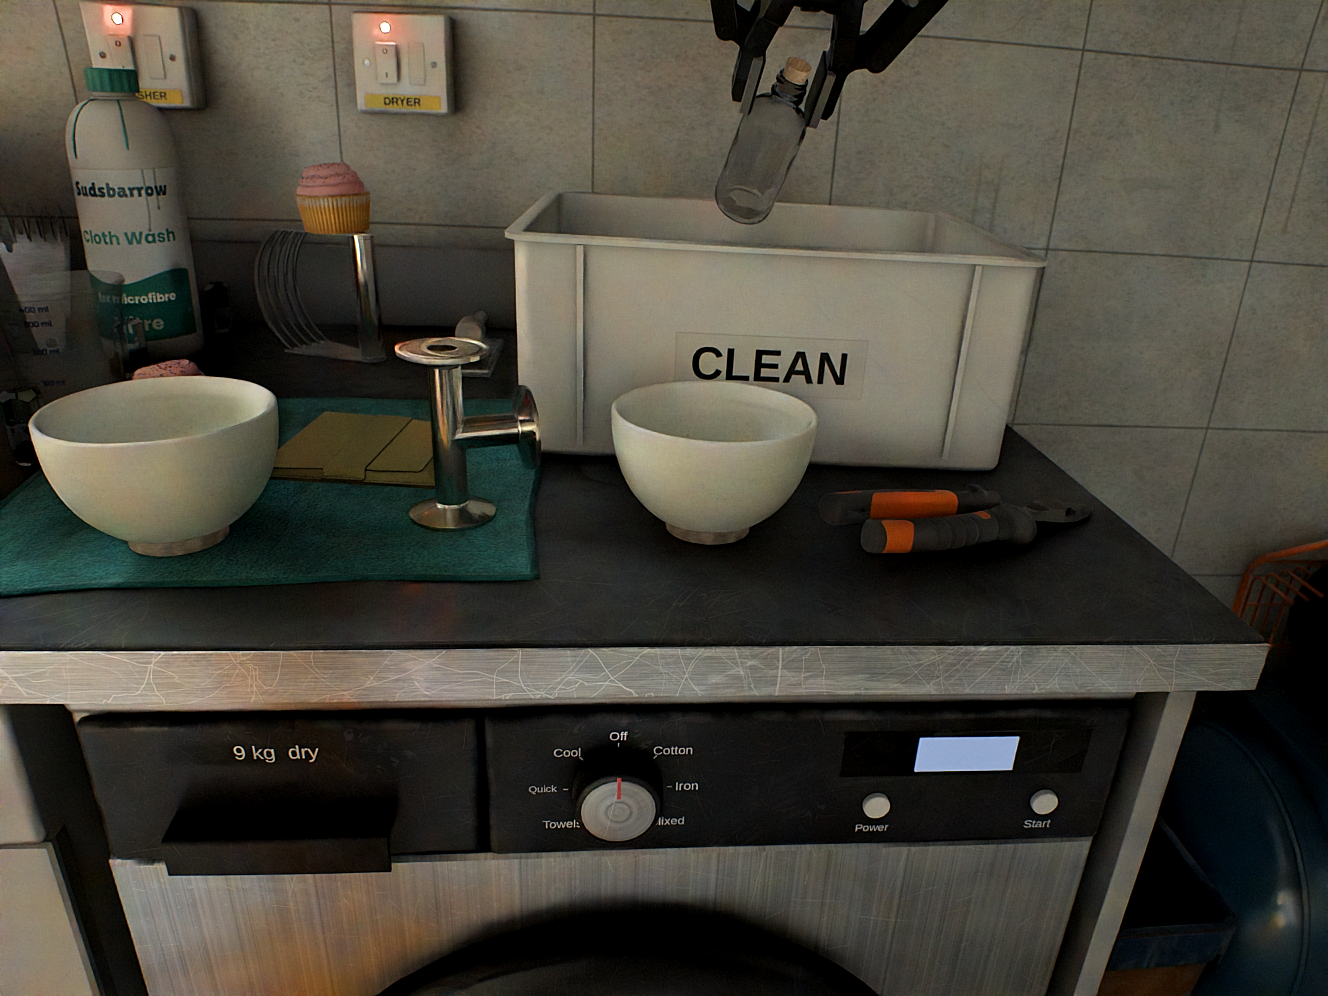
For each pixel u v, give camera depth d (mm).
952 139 1003
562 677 463
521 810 555
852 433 679
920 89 979
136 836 537
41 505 565
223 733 514
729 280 632
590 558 540
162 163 794
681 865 589
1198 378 1144
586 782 531
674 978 581
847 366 658
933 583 534
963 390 668
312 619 466
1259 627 1310
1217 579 1270
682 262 626
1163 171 1036
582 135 968
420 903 582
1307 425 1185
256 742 518
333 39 909
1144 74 991
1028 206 1039
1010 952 650
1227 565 1262
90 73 761
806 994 608
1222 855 1053
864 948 635
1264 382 1155
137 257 804
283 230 848
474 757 537
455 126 953
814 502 632
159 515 478
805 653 470
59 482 468
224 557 517
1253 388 1157
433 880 575
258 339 935
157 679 442
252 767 524
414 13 882
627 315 640
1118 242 1065
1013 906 631
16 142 918
